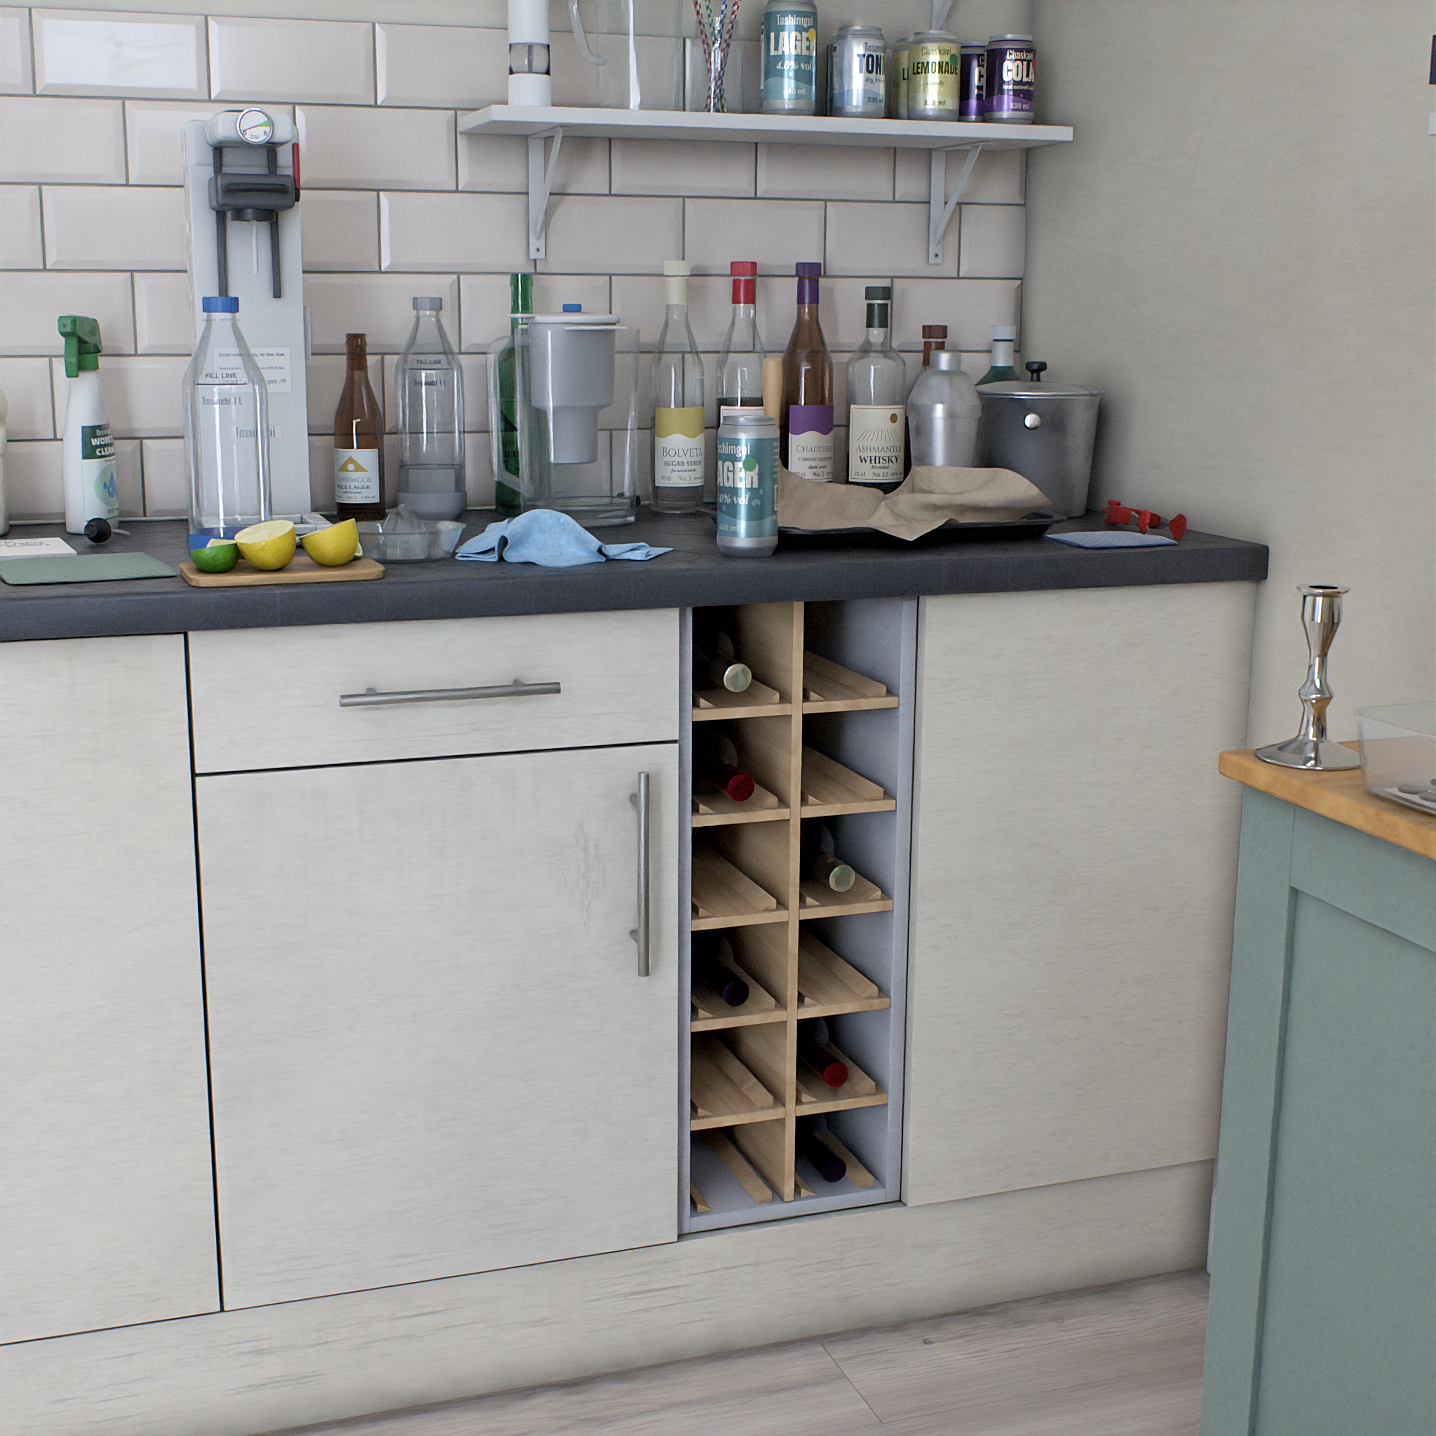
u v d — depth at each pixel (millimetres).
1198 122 2303
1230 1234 1675
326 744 1938
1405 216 1971
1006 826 2212
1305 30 2101
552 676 2000
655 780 2061
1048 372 2680
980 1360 2226
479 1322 2132
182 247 2357
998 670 2167
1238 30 2216
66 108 2284
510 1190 2103
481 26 2426
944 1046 2244
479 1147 2081
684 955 2135
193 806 1940
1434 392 1948
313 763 1938
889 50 2599
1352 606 2093
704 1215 2211
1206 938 2334
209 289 2180
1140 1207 2394
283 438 2239
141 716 1874
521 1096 2084
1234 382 2270
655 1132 2145
